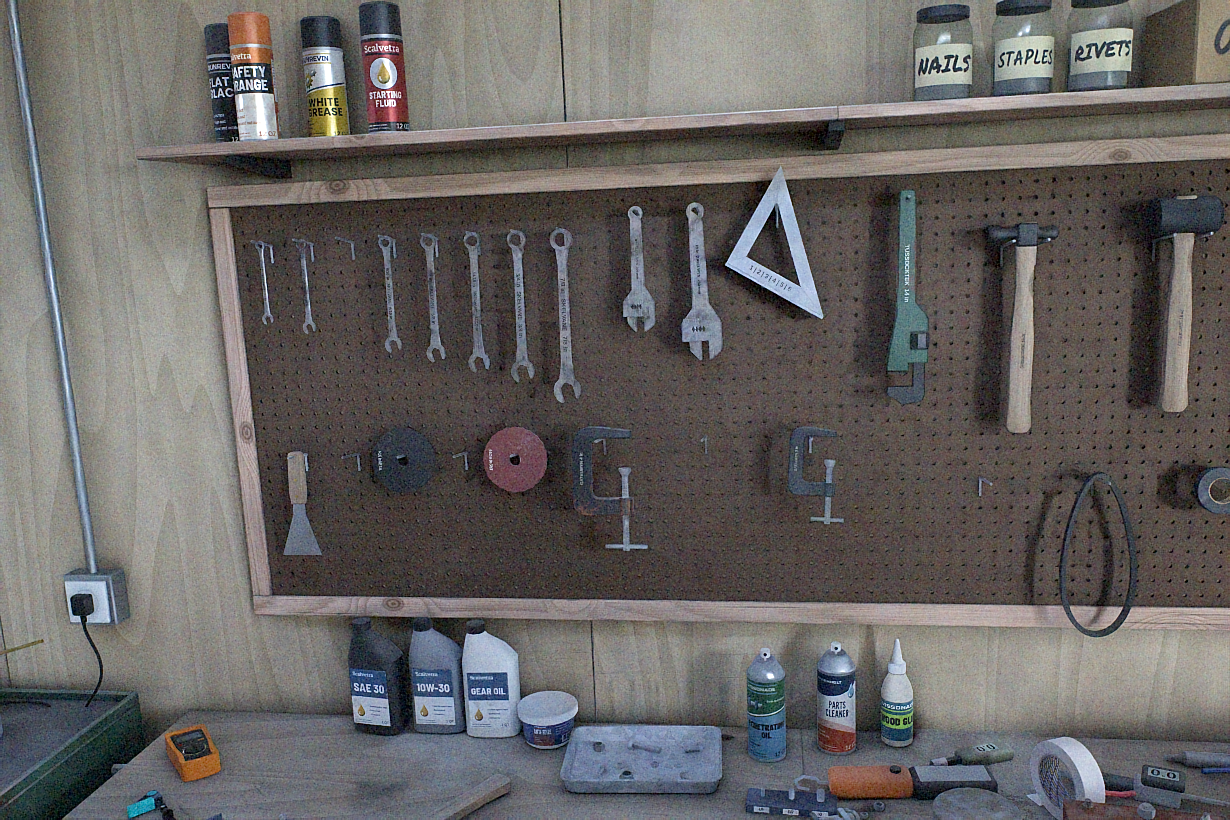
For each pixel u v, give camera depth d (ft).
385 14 5.261
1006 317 5.531
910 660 6.051
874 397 5.713
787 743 6.023
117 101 6.124
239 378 6.227
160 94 6.077
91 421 6.544
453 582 6.293
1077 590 5.747
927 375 5.648
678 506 6.083
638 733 6.088
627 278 5.790
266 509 6.385
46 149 6.246
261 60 5.416
